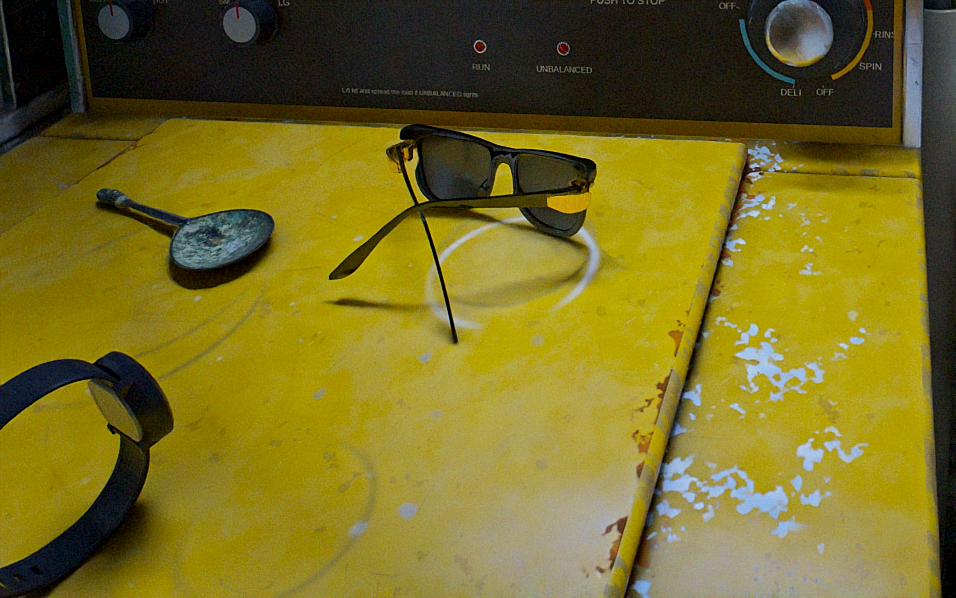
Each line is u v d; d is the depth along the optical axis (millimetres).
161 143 634
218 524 352
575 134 643
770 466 379
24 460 385
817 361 432
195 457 382
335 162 598
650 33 626
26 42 734
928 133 770
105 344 449
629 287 467
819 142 615
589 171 483
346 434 389
